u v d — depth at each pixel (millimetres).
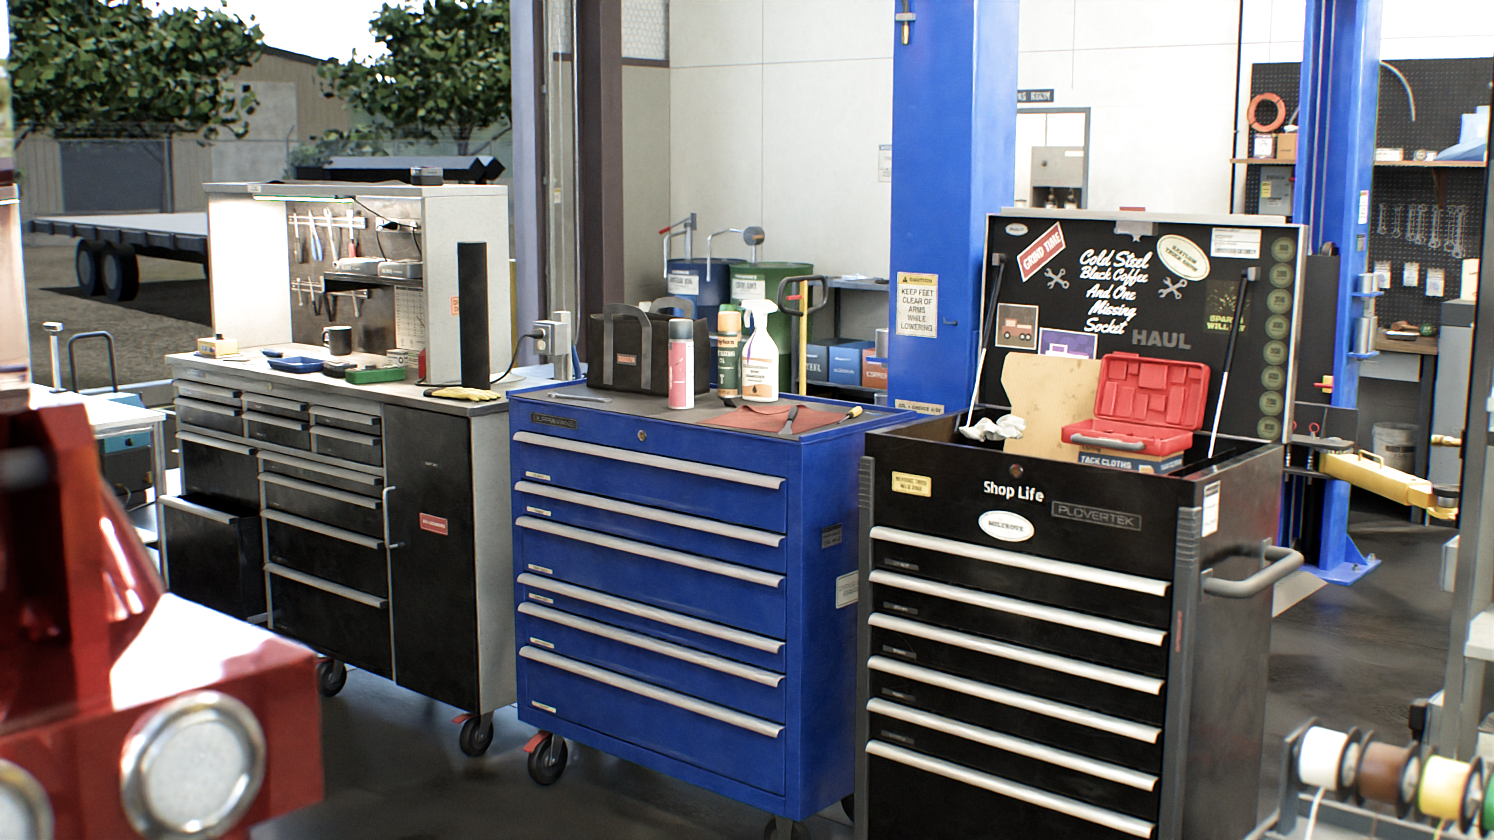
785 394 4066
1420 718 3175
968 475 3148
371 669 4733
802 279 7331
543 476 4059
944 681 3230
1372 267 7913
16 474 1357
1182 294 3334
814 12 10098
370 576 4659
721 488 3639
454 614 4376
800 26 10189
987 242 3616
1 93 1462
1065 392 3503
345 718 4770
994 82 3861
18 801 1166
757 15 10418
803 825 3716
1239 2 8162
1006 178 3961
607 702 4014
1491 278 2638
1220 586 2881
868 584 3350
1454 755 2797
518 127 10172
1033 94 9113
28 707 1238
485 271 4434
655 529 3806
